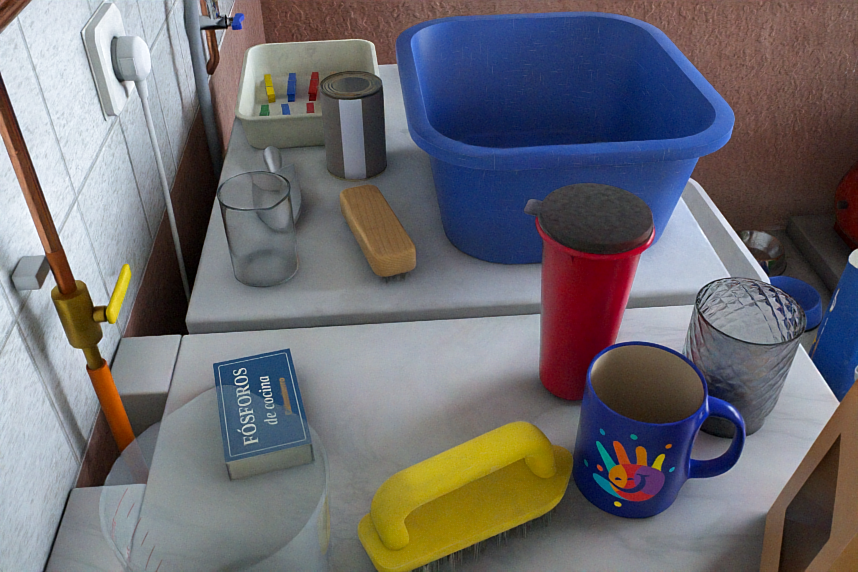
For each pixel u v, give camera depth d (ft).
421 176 3.182
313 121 3.288
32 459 1.762
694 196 6.748
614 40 3.222
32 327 1.802
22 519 1.697
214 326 2.522
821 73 6.779
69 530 1.853
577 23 3.228
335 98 2.950
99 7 2.354
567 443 2.054
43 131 1.921
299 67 3.929
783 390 2.197
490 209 2.529
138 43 2.351
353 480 1.964
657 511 1.867
